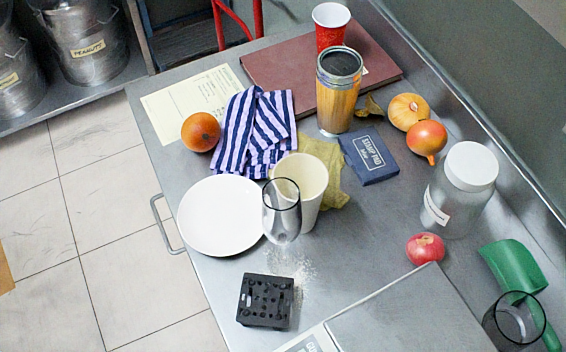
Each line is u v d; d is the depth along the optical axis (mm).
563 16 647
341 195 907
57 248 1831
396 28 1031
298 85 1034
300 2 1526
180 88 1067
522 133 827
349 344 676
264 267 836
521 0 710
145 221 1892
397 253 844
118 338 1639
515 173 839
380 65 1064
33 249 1829
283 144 943
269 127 954
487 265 826
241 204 896
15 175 2024
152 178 2001
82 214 1913
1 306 1698
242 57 1085
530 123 798
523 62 760
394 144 973
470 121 910
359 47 1097
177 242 1841
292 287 781
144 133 1001
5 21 1736
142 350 1616
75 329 1655
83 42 1918
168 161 961
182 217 874
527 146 826
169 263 1794
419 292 715
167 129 1005
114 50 2057
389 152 941
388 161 929
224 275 829
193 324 1666
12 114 2011
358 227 874
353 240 860
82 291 1734
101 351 1613
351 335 683
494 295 795
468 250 843
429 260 787
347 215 887
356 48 1095
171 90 1065
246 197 903
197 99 1048
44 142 2120
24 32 1903
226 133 961
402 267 829
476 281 810
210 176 915
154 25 2390
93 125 2165
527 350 740
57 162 2057
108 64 2071
